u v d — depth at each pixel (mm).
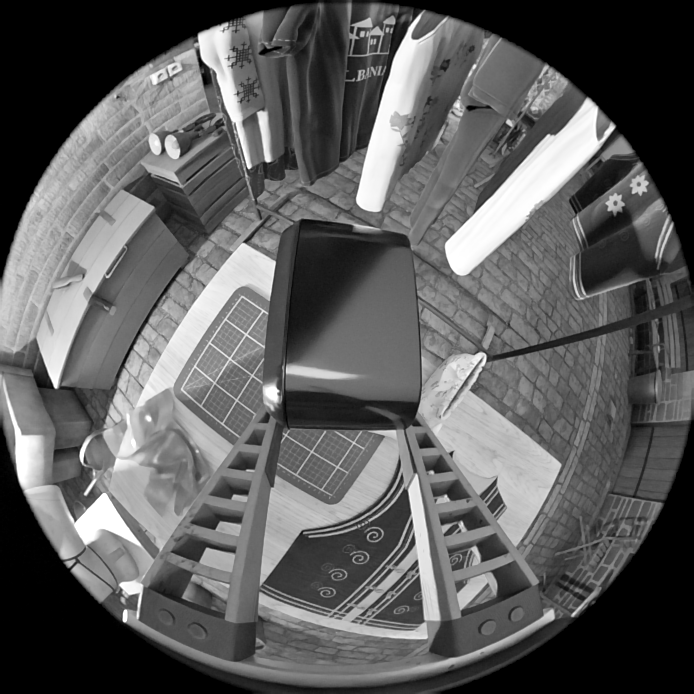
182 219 1193
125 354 1001
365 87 335
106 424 962
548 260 1485
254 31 112
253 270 433
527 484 431
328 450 399
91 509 332
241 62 172
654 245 111
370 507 393
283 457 389
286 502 379
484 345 1239
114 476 329
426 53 116
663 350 1125
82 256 615
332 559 363
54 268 522
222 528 353
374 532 381
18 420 272
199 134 711
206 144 701
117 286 746
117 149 486
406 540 383
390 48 242
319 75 239
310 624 892
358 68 256
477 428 436
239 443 73
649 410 1170
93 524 320
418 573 372
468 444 429
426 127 346
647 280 1361
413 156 439
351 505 390
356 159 1395
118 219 662
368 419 69
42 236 349
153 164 663
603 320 1527
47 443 447
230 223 1220
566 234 1617
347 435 406
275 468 75
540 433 1250
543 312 1387
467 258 426
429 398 377
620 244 190
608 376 1441
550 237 1549
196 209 967
